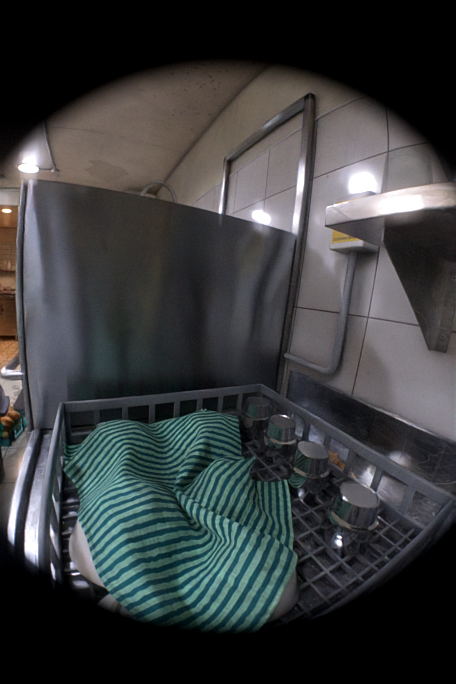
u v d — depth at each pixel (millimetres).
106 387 585
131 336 585
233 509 344
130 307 570
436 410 451
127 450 394
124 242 532
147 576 215
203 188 1475
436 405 451
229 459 438
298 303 795
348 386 638
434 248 356
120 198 507
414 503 410
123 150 1726
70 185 458
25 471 382
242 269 677
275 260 718
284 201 840
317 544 333
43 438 507
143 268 563
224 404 752
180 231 581
